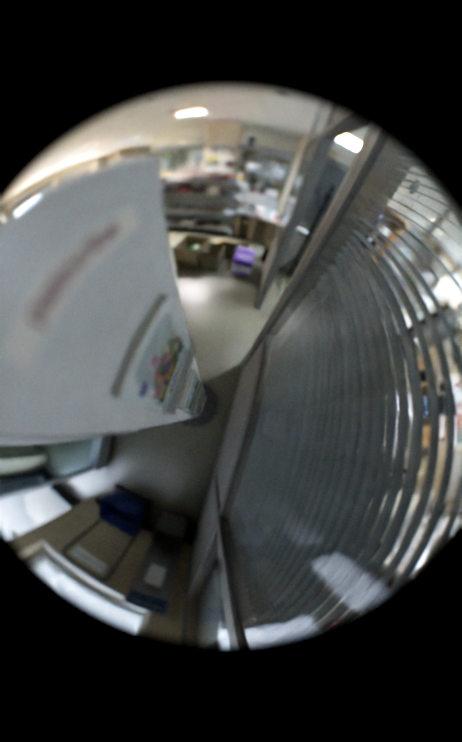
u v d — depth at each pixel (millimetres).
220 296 1990
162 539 796
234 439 899
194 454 1348
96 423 92
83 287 55
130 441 1295
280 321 734
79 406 73
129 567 348
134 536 693
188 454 1341
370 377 177
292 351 518
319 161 282
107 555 354
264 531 247
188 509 1129
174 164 3645
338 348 267
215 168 1881
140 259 93
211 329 1804
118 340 105
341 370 248
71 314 53
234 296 2017
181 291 1957
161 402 217
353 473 134
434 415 55
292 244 1844
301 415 341
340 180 626
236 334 1819
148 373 153
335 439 205
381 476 92
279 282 2249
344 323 265
